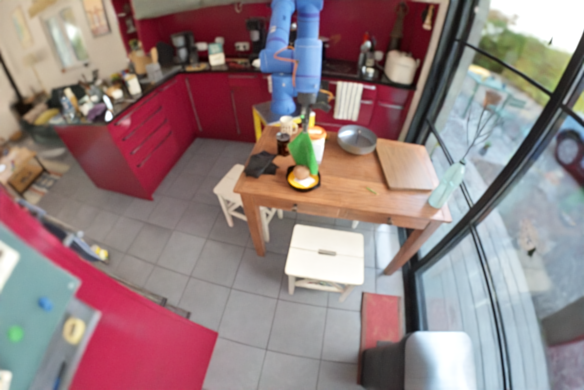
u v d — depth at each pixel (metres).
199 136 2.594
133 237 1.617
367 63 1.901
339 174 1.076
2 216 0.182
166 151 2.003
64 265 0.300
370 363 0.915
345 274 1.028
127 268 1.420
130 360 0.458
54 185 2.024
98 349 0.355
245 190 0.995
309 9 1.025
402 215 0.904
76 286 0.315
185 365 0.773
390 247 1.608
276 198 0.978
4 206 0.186
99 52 2.350
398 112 1.853
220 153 2.405
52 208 1.770
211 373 1.001
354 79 1.710
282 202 1.032
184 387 0.749
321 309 1.299
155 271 1.429
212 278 1.428
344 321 1.240
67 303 0.288
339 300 1.305
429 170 1.111
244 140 2.519
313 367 1.051
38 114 2.495
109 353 0.387
